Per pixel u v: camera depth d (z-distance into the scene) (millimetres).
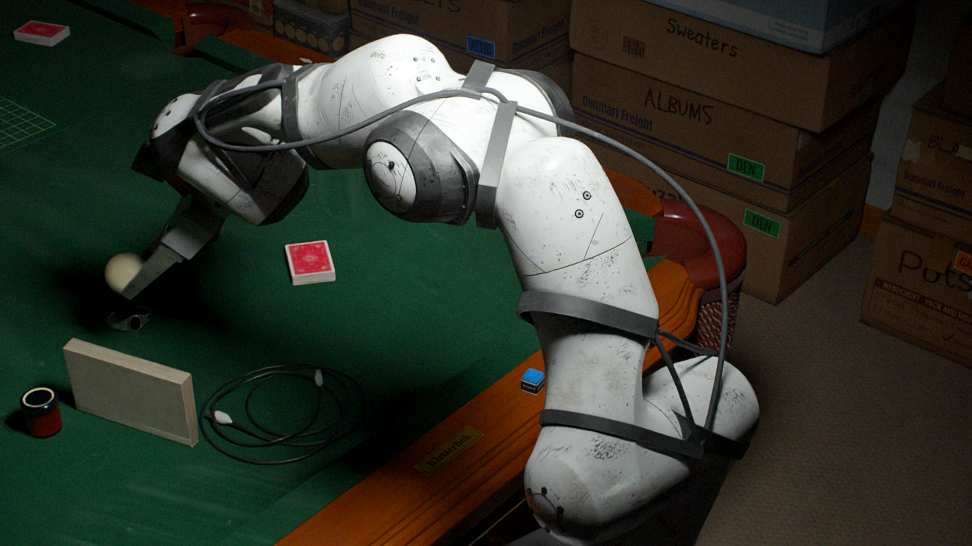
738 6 2951
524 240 1179
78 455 1686
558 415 1185
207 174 1509
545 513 1172
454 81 1283
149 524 1588
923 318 3117
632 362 1177
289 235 2119
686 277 1965
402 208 1205
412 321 1933
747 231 3244
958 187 2933
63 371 1825
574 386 1183
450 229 2141
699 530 1273
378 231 2133
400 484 1592
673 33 3123
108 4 2767
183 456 1687
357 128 1230
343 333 1906
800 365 3095
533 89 1267
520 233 1180
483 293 1994
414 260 2065
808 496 2734
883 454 2844
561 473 1158
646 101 3284
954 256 2993
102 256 2061
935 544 2627
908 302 3125
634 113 3325
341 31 3977
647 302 1195
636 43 3204
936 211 2992
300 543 1510
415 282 2015
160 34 2704
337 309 1955
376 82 1266
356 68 1286
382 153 1192
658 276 1966
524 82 1271
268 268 2041
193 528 1583
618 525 1170
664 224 2115
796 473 2791
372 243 2103
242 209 1539
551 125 1265
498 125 1208
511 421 1690
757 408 1269
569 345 1183
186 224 1650
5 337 1887
